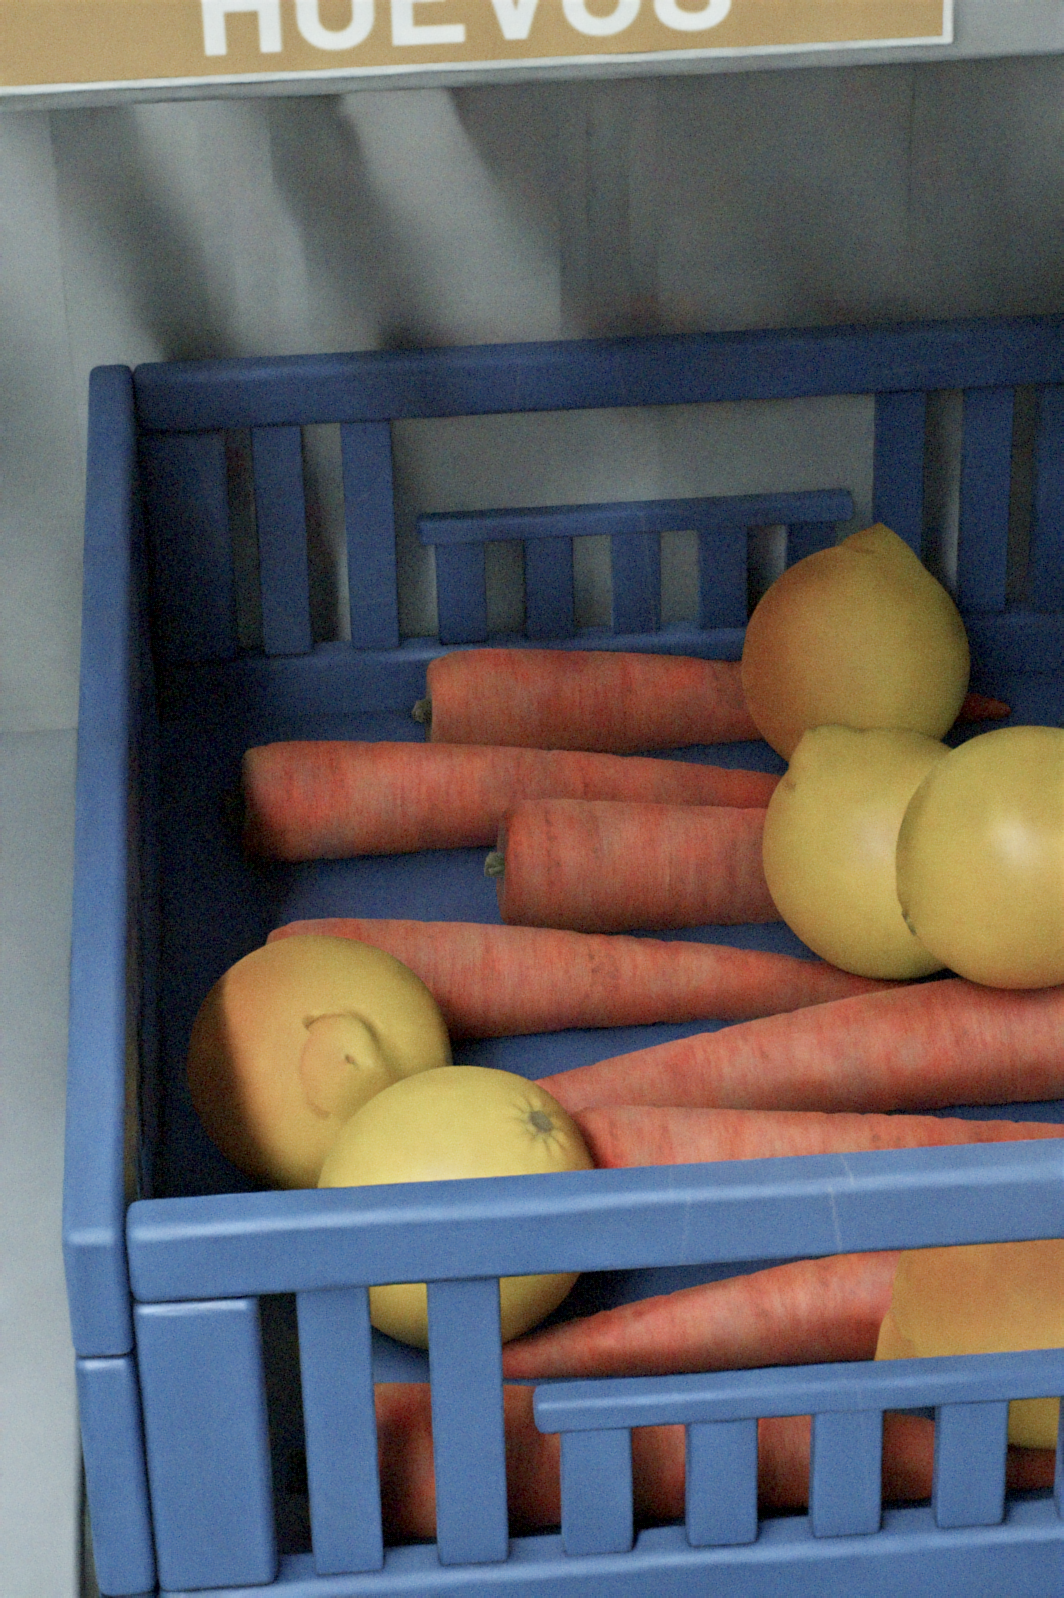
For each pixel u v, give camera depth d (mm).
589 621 1159
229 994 887
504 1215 727
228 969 997
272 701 1109
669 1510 802
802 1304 842
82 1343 734
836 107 1083
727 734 1084
